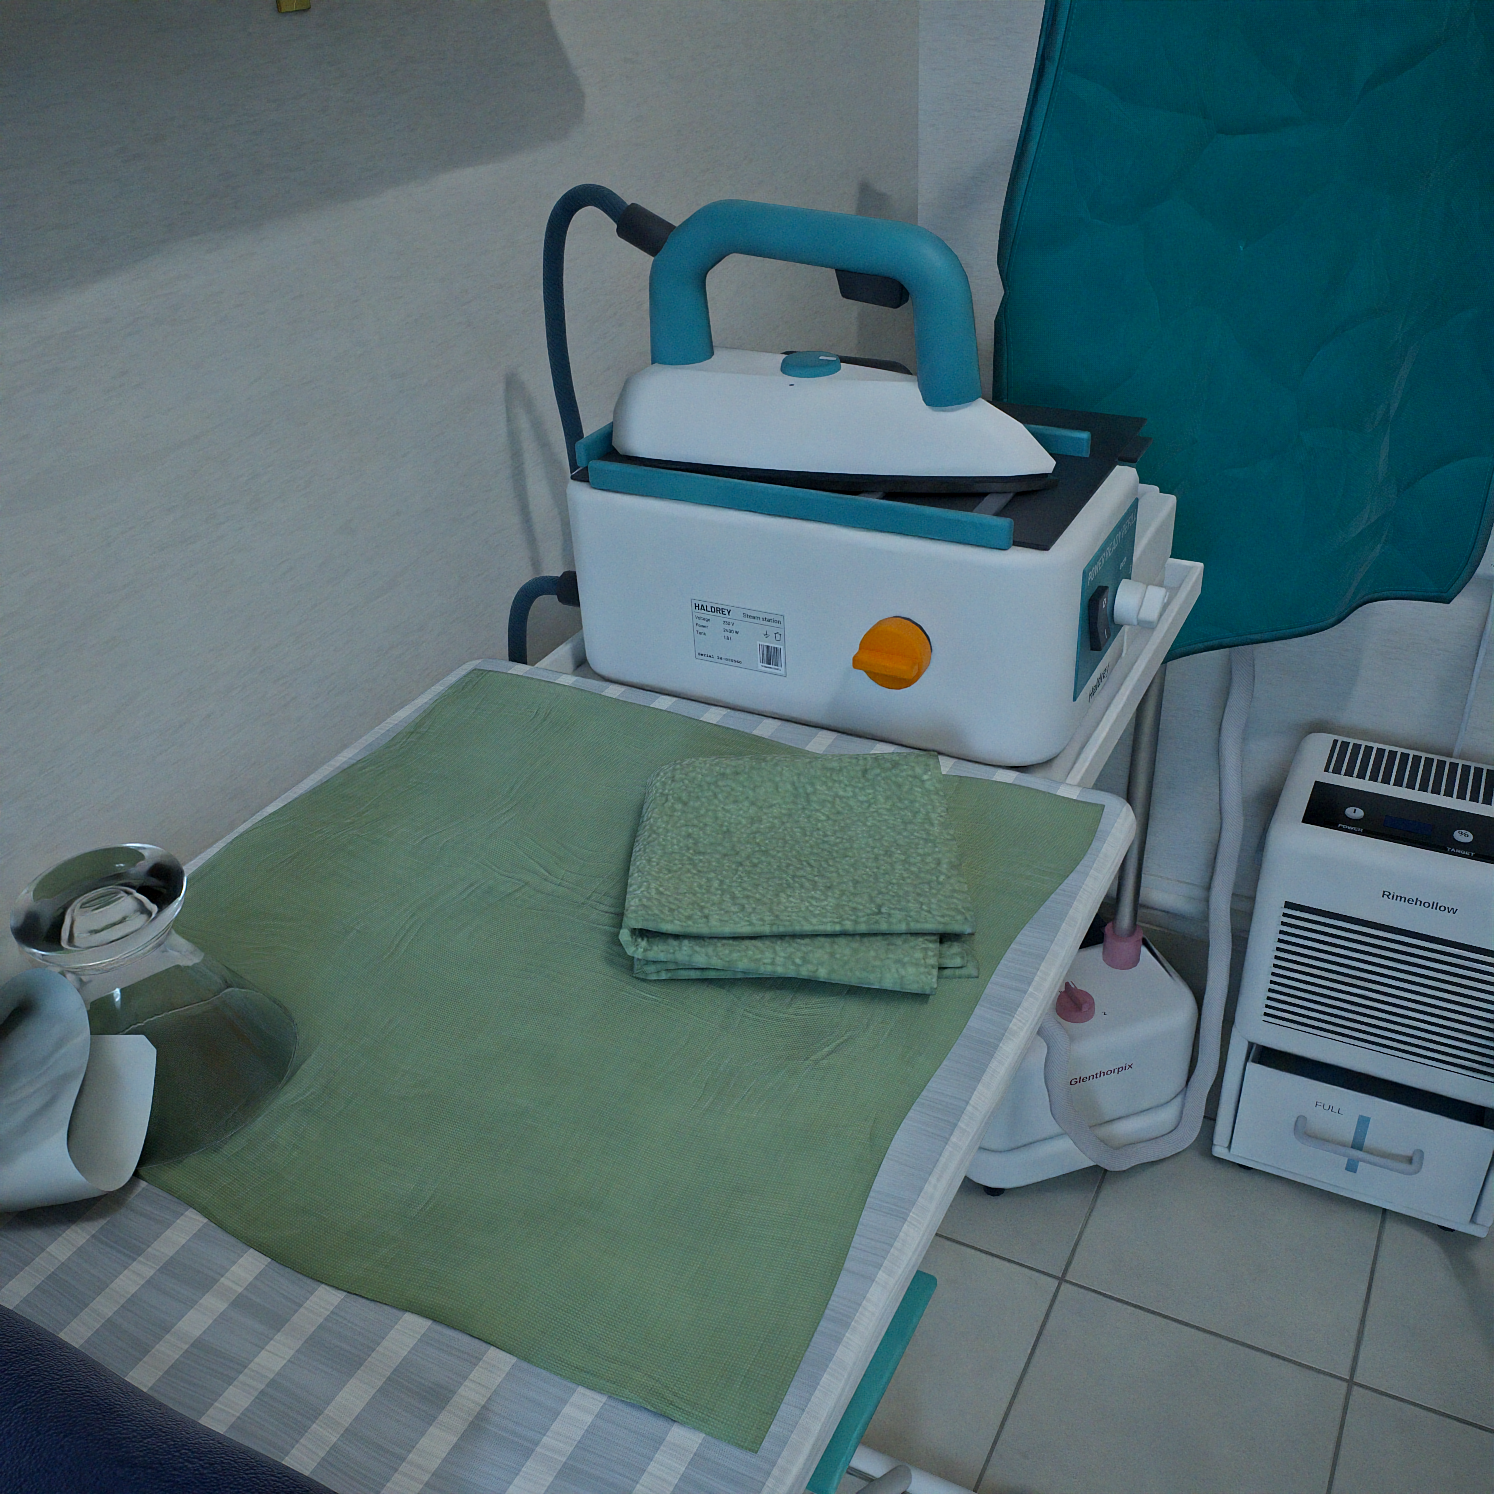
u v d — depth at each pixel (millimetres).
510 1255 489
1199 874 1787
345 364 831
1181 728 1700
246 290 754
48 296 651
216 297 738
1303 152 1038
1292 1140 1553
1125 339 1061
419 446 905
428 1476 425
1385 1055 1443
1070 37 957
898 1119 538
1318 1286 1500
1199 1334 1460
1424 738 1563
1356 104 1028
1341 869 1364
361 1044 589
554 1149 534
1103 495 768
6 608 667
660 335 810
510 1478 423
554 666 896
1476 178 1110
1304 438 1160
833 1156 524
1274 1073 1520
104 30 646
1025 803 713
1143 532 871
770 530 767
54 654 696
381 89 809
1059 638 736
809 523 758
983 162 1483
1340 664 1568
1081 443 809
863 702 793
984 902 648
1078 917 640
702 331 811
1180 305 1068
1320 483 1186
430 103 847
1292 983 1450
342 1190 522
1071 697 767
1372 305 1116
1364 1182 1534
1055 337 1064
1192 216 1037
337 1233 505
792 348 1343
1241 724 1396
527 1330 466
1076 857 673
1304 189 1052
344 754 791
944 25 1433
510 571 1020
